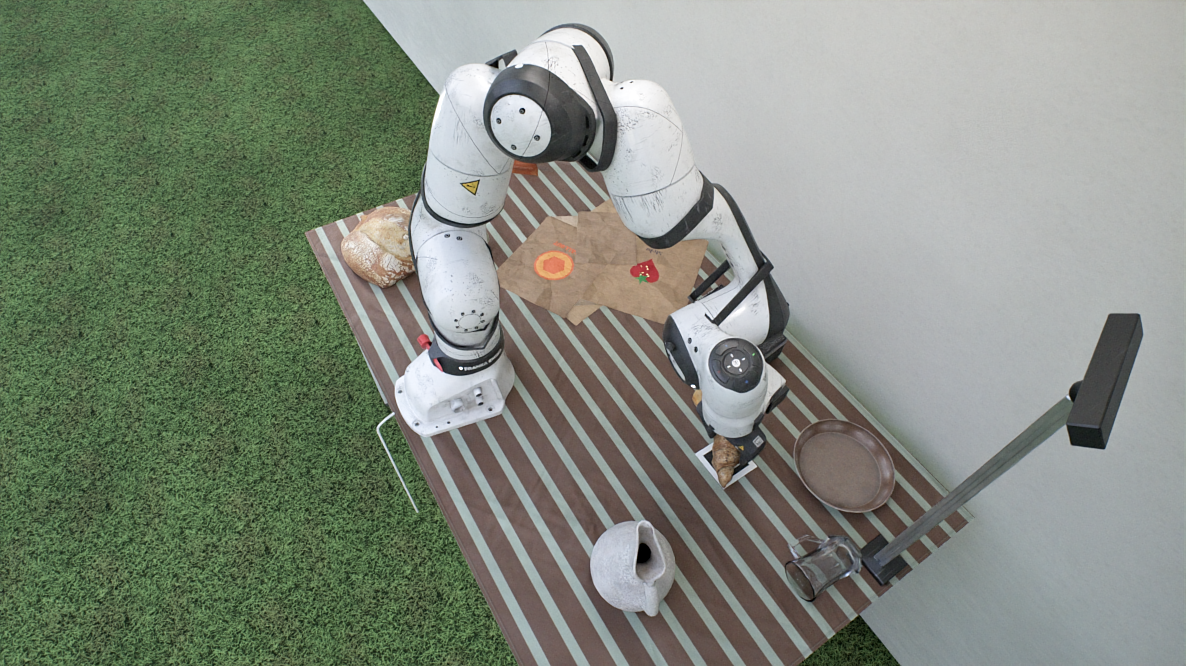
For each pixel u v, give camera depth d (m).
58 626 1.554
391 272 1.312
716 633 0.948
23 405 1.928
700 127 1.400
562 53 0.679
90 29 3.312
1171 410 0.795
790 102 1.143
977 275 0.959
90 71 3.067
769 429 1.169
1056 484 0.984
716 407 0.838
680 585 0.990
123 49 3.201
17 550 1.662
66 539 1.686
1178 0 0.632
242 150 2.734
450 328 0.886
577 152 0.696
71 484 1.781
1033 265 0.877
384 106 2.977
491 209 0.838
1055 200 0.817
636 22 1.445
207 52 3.211
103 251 2.337
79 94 2.945
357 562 1.686
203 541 1.701
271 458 1.859
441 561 1.698
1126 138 0.721
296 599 1.622
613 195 0.750
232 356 2.074
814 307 1.314
